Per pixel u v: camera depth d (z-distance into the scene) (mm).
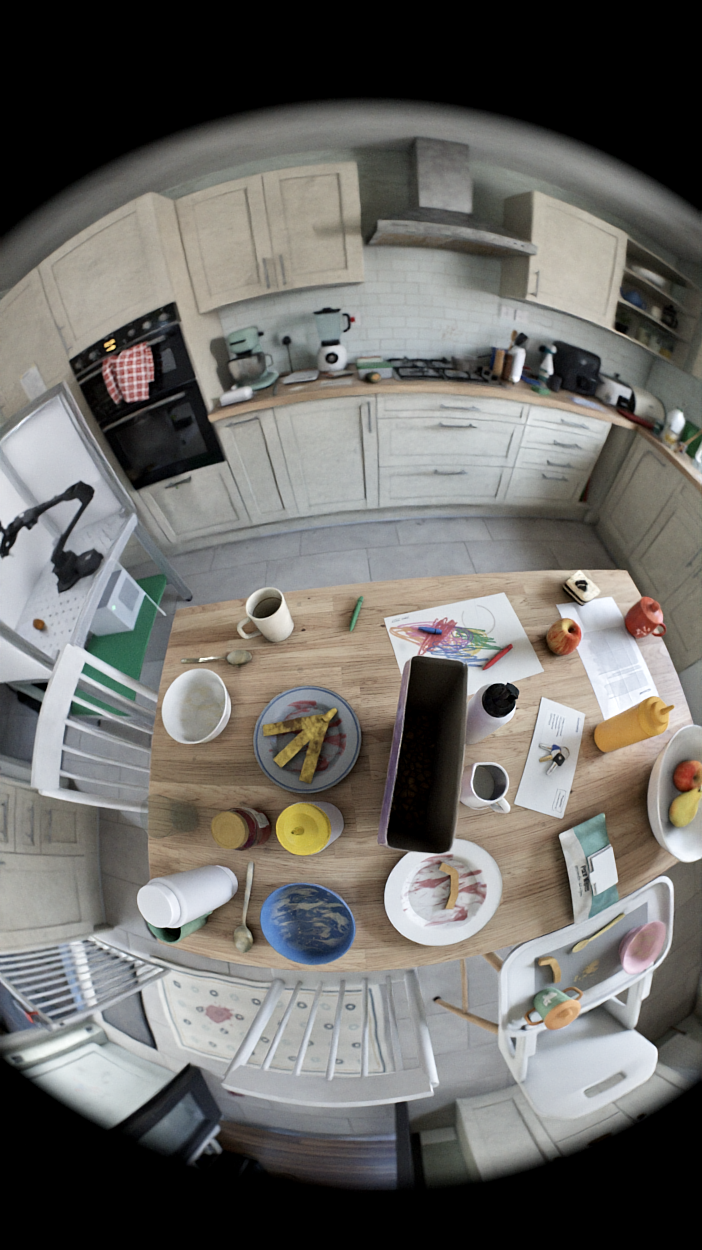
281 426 1224
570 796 465
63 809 833
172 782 513
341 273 702
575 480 1538
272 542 1873
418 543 1798
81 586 881
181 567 1840
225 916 390
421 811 399
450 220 393
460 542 1795
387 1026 634
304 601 700
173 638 674
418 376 1093
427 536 1826
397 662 617
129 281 376
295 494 1598
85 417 848
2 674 649
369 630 655
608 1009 247
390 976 509
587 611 653
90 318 435
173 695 547
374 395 1133
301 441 1321
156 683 1442
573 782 477
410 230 445
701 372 536
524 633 633
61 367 556
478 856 421
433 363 1303
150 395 892
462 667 313
